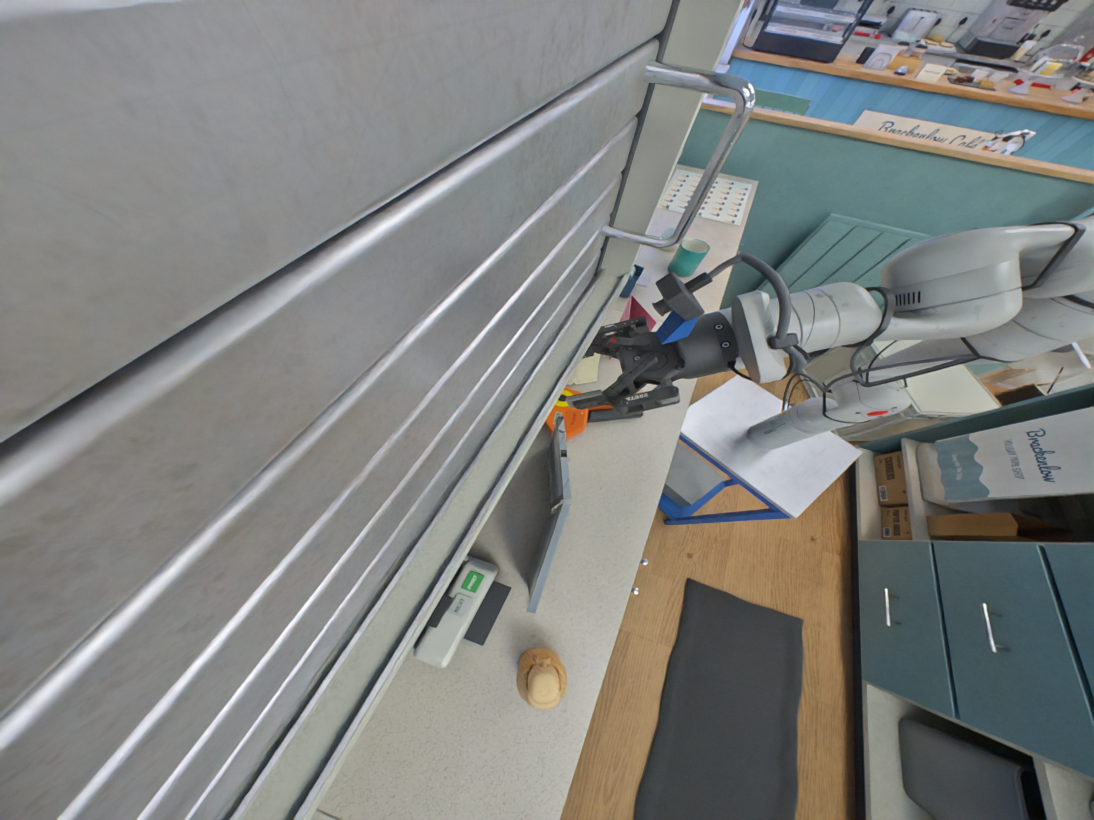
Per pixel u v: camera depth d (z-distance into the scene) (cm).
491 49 8.0
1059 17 296.6
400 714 42.0
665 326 29.7
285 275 6.4
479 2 7.1
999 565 91.4
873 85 242.7
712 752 104.2
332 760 15.6
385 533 16.6
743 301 24.2
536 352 28.5
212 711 10.4
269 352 6.5
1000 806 78.2
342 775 38.9
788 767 103.2
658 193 28.4
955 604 96.0
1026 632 81.3
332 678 17.3
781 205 142.8
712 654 117.7
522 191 12.8
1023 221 123.0
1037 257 25.1
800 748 106.5
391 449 13.0
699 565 133.8
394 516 16.6
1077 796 70.1
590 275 34.6
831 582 133.8
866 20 306.2
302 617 12.9
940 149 112.3
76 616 5.6
